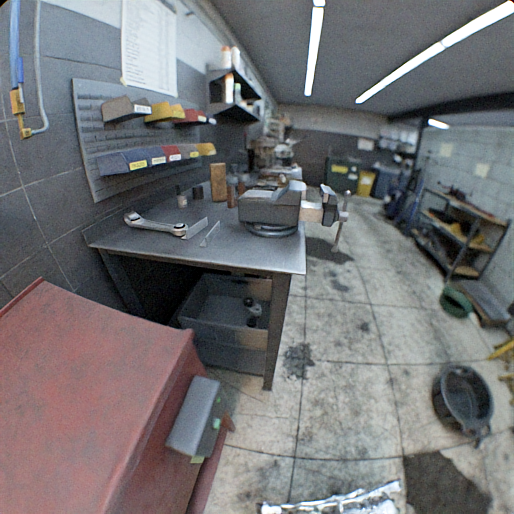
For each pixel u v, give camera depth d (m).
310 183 5.609
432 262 2.123
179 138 0.966
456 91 1.315
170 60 0.666
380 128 4.183
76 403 0.151
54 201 0.403
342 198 4.580
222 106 1.168
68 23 0.175
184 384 0.239
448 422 0.601
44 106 0.267
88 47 0.285
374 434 0.701
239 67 1.144
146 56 0.524
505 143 0.986
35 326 0.230
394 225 3.173
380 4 0.536
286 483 0.551
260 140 1.402
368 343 1.207
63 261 0.467
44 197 0.366
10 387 0.128
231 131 1.748
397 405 0.810
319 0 0.600
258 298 1.299
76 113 0.369
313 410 0.860
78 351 0.213
